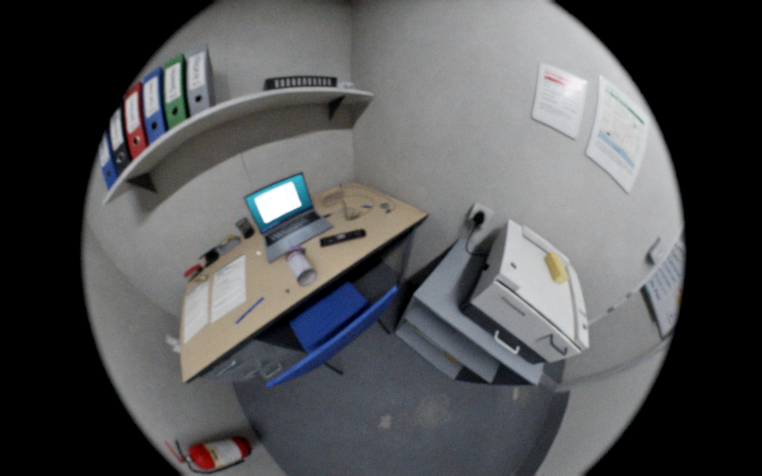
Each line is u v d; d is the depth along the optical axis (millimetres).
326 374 685
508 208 411
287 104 370
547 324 153
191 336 158
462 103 298
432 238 811
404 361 783
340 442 332
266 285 383
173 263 242
